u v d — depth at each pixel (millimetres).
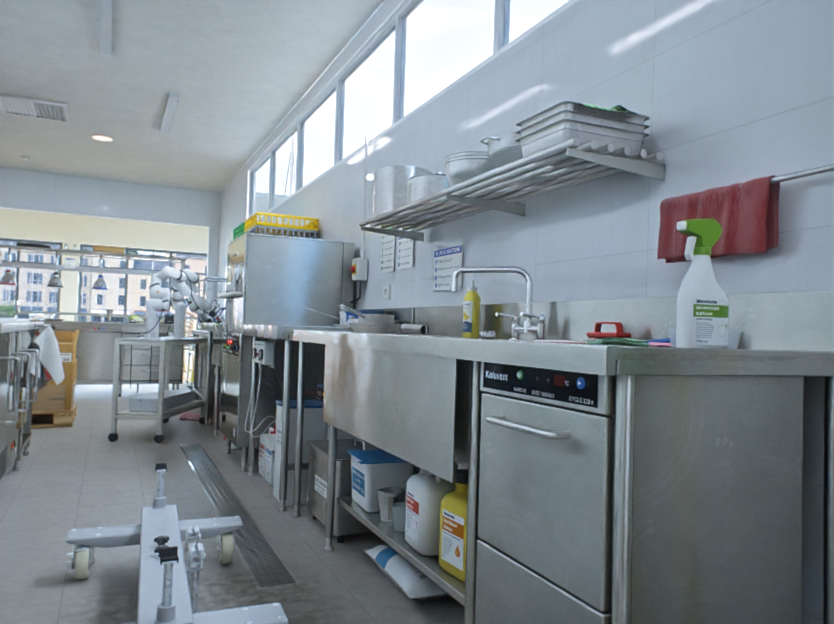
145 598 1774
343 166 4918
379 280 4167
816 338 1550
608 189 2259
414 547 2125
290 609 2203
